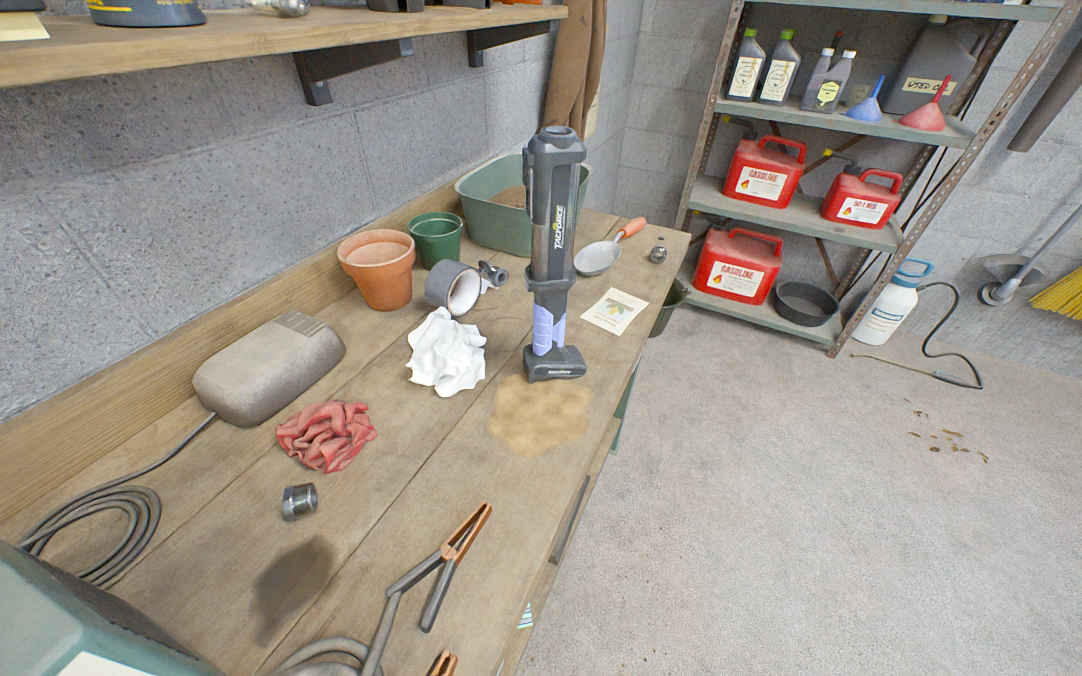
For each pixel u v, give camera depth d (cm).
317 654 35.1
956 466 154.5
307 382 57.4
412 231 79.5
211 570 40.9
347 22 43.4
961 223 178.9
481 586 40.9
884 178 181.4
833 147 182.9
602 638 109.5
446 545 41.8
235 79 53.0
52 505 44.9
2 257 40.2
